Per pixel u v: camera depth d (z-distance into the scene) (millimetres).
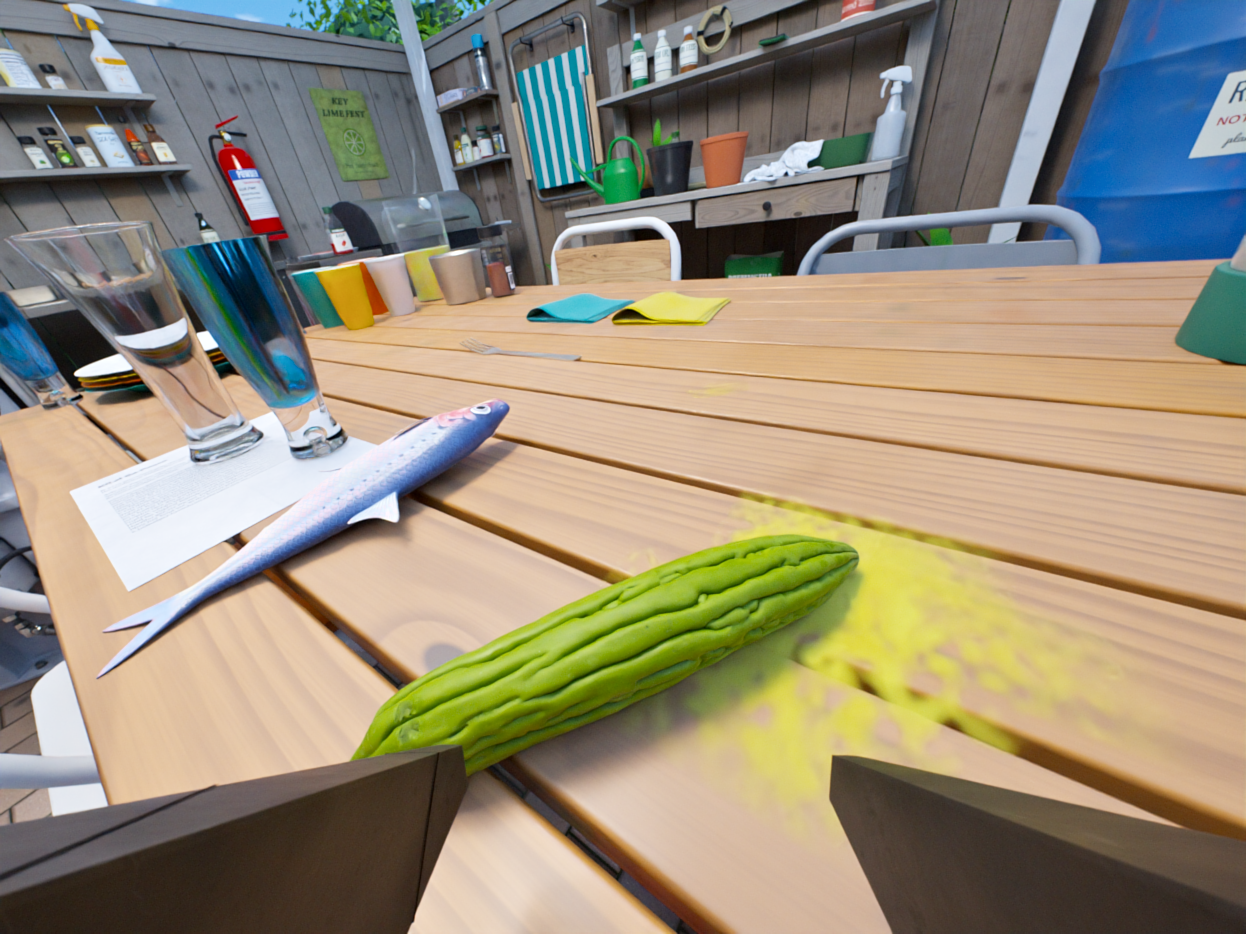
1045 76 1350
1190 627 143
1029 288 466
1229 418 232
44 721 521
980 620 156
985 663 143
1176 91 1001
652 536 219
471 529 246
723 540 209
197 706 173
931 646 150
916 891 61
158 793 146
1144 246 1115
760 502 239
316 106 2345
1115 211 1142
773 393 338
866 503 217
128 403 613
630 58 1937
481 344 581
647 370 422
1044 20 1374
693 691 149
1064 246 628
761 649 158
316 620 206
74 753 479
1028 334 363
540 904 109
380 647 186
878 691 148
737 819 118
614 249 1065
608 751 137
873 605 167
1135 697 128
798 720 136
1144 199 1088
